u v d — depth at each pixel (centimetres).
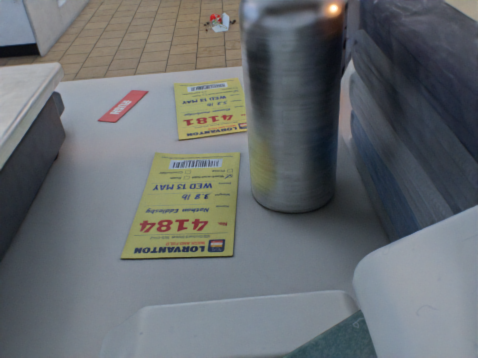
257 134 35.1
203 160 45.4
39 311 31.5
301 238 35.6
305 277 32.3
